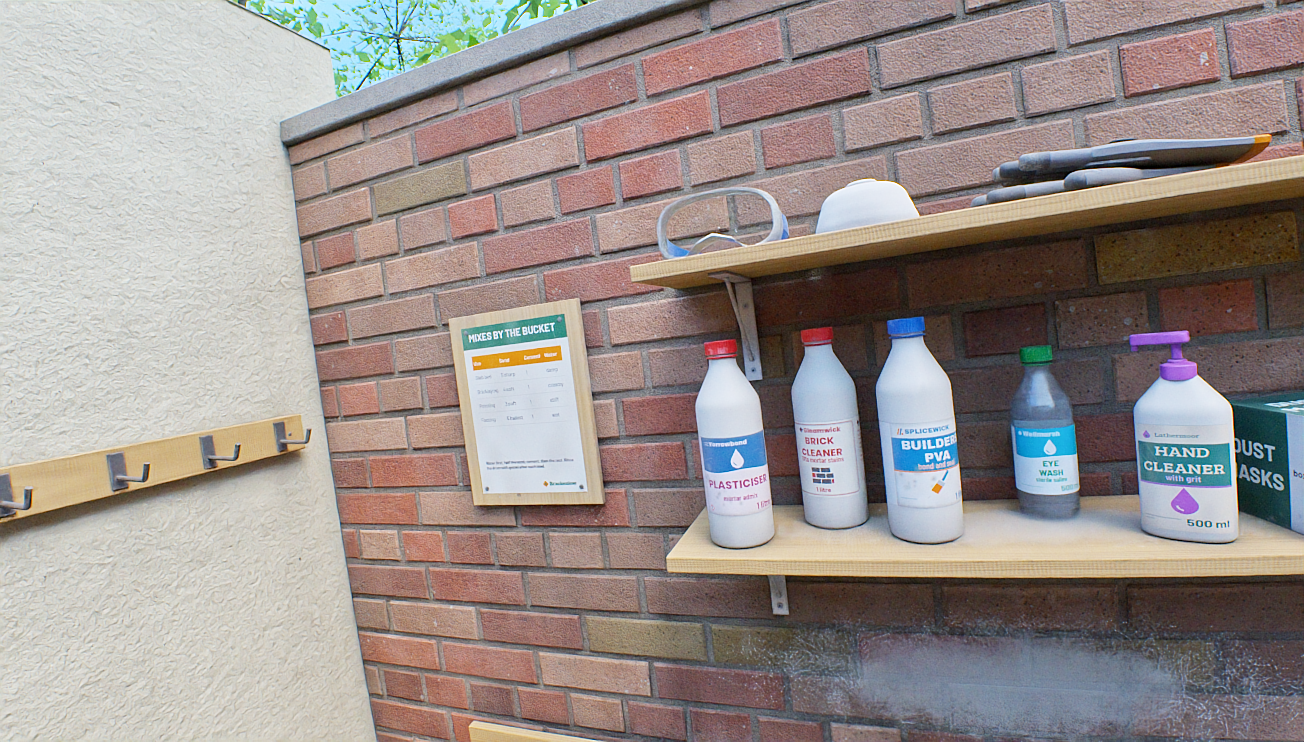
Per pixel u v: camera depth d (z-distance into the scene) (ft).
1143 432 1.837
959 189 2.406
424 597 3.613
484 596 3.441
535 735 3.257
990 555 1.902
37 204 2.495
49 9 2.571
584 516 3.156
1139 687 2.288
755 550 2.237
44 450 2.437
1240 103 2.024
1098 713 2.334
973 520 2.228
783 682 2.841
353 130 3.539
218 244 3.283
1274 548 1.621
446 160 3.323
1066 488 2.064
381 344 3.582
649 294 2.941
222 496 3.158
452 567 3.532
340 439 3.778
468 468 3.419
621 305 3.000
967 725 2.532
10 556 2.276
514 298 3.208
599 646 3.184
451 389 3.414
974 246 2.404
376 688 3.842
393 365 3.573
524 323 3.144
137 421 2.809
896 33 2.445
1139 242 2.176
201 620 2.973
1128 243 2.189
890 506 2.172
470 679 3.554
